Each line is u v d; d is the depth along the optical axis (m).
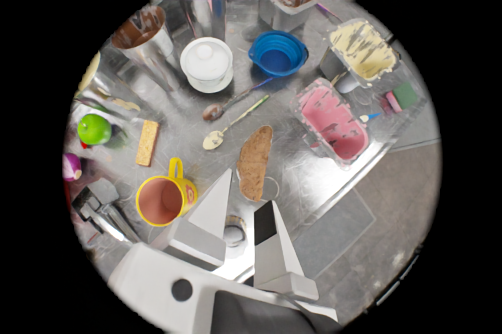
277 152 0.398
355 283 1.254
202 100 0.398
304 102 0.332
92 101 0.250
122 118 0.362
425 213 1.360
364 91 0.432
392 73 0.447
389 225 1.321
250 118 0.402
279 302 0.061
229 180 0.111
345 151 0.352
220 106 0.389
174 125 0.388
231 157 0.390
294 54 0.406
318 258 1.255
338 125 0.356
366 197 1.330
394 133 0.426
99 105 0.272
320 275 1.244
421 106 0.441
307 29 0.439
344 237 1.284
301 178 0.396
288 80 0.418
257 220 0.136
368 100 0.430
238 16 0.429
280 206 0.387
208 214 0.078
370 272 1.271
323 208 0.389
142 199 0.285
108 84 0.257
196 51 0.304
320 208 0.390
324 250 1.264
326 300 1.226
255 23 0.430
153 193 0.322
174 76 0.345
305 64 0.426
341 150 0.372
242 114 0.387
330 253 1.265
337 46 0.401
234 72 0.411
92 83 0.220
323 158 0.385
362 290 1.251
